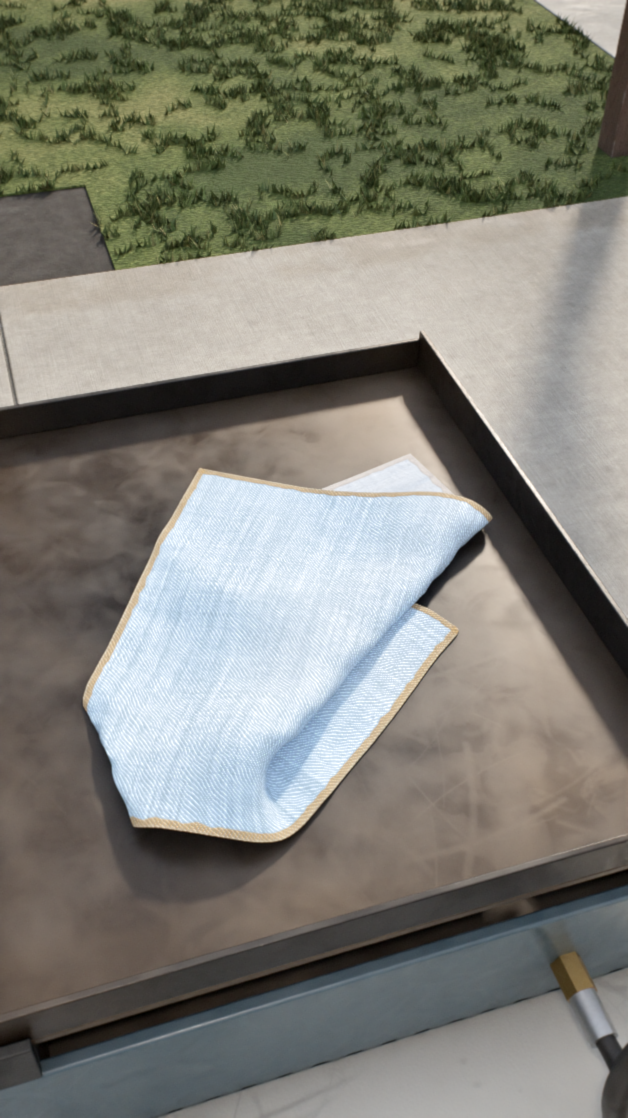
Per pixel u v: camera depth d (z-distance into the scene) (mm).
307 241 2822
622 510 2060
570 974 570
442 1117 583
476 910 527
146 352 2434
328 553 696
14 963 504
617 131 3145
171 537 708
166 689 614
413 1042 611
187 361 2410
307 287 2643
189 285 2646
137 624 656
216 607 653
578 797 572
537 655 642
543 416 2273
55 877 536
